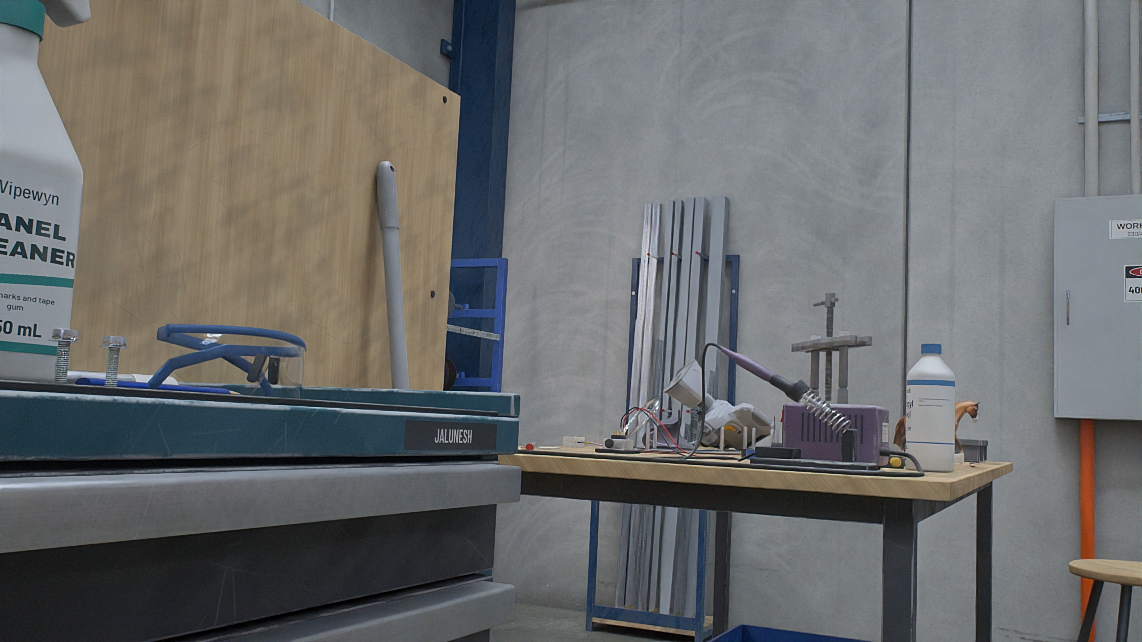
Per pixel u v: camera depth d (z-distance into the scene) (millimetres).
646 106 5136
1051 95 4299
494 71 5364
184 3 1108
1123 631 2206
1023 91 4350
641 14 5206
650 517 4703
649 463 1433
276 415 507
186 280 1111
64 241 547
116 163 1028
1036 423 4186
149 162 1066
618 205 5144
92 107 1003
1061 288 4073
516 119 5471
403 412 607
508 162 5464
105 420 416
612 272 5117
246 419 488
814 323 4637
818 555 4515
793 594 4545
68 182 549
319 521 536
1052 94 4297
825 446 1539
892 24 4630
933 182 4473
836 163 4674
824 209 4675
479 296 5347
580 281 5192
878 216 4563
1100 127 4202
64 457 400
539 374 5238
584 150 5266
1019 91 4357
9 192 519
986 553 2785
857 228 4598
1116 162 4161
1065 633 4055
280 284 1244
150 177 1067
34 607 387
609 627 4642
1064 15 4311
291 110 1262
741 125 4899
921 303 4439
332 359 1333
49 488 365
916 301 4450
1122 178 4145
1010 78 4379
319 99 1310
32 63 550
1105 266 4012
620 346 5053
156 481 409
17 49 543
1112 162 4168
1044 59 4327
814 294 4652
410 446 611
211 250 1143
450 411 673
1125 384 3936
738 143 4896
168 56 1088
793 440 1561
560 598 5046
